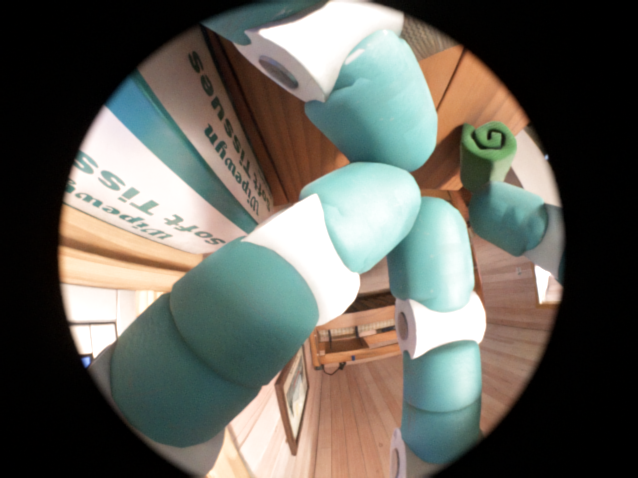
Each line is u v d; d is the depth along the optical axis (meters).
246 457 0.118
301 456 0.316
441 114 0.068
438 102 0.059
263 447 0.176
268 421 0.251
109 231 0.062
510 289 1.068
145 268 0.087
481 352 0.946
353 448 0.515
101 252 0.053
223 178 0.059
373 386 1.255
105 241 0.058
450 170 0.135
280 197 0.182
